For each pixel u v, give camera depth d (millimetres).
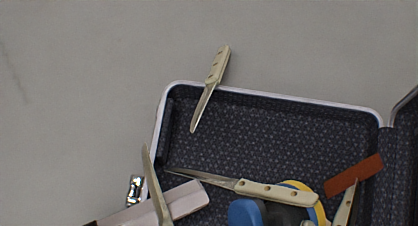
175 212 744
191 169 837
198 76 887
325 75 886
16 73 893
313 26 912
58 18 922
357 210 815
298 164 838
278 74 887
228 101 856
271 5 924
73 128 863
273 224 712
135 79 887
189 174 814
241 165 838
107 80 887
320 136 850
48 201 828
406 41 903
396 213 749
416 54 896
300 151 844
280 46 901
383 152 774
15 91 883
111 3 929
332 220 811
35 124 866
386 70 887
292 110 848
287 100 812
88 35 911
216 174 834
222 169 837
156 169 819
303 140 849
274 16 918
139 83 884
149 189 727
